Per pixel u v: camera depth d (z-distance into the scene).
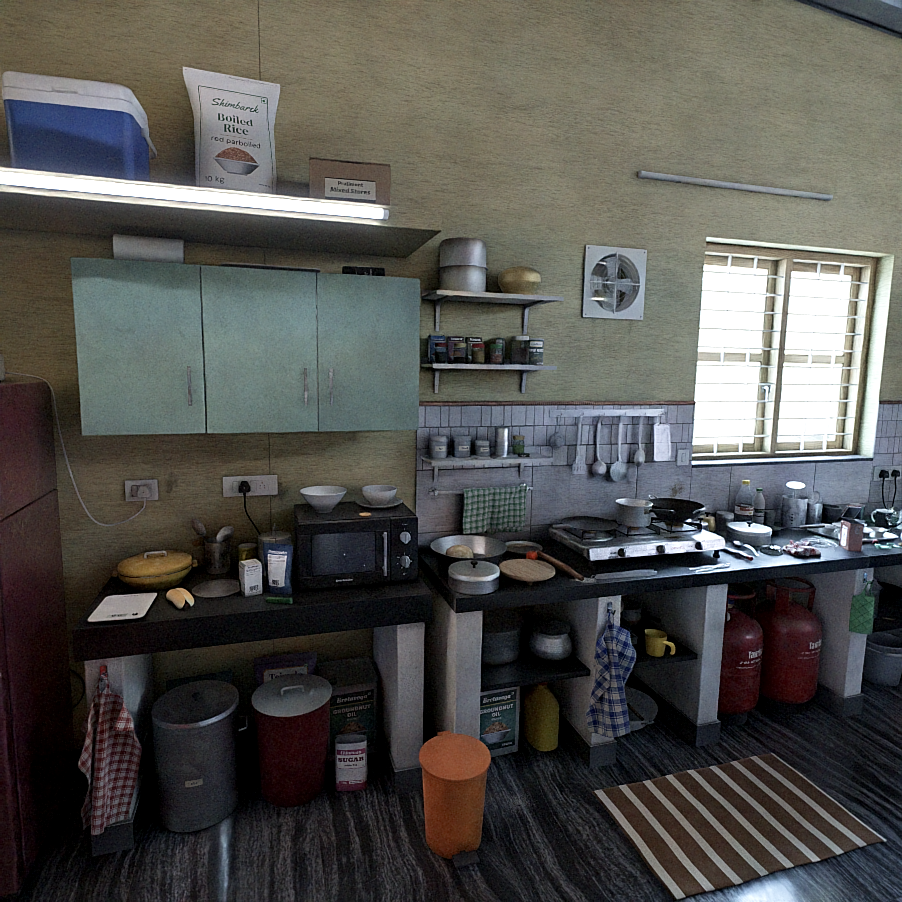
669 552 2.629
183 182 2.313
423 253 2.621
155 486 2.413
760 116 3.037
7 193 1.710
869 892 1.930
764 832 2.167
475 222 2.672
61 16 2.135
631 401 3.016
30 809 1.929
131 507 2.405
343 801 2.290
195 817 2.127
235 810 2.237
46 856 2.021
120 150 1.918
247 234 2.182
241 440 2.496
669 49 2.843
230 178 2.141
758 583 3.392
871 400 3.557
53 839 2.093
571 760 2.551
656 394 3.066
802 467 3.404
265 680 2.550
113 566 2.413
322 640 2.709
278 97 2.216
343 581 2.263
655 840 2.118
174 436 2.418
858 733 2.780
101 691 1.973
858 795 2.372
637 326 2.982
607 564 2.614
